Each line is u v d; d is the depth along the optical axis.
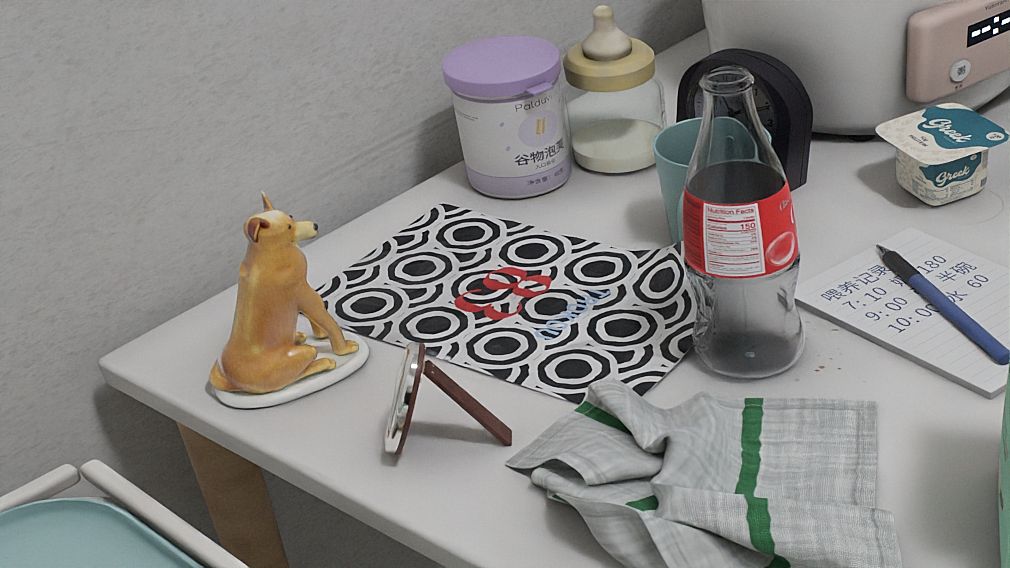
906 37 1.063
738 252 0.860
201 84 1.012
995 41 1.081
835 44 1.073
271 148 1.073
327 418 0.937
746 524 0.786
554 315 0.996
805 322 0.966
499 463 0.888
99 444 1.074
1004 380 0.892
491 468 0.885
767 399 0.906
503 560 0.824
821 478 0.843
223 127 1.038
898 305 0.960
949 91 1.082
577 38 1.245
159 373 0.992
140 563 0.821
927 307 0.956
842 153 1.125
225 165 1.052
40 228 0.972
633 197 1.106
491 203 1.119
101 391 1.056
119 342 1.050
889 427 0.878
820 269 1.010
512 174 1.102
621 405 0.881
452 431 0.915
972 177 1.044
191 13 0.985
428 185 1.149
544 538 0.835
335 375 0.961
